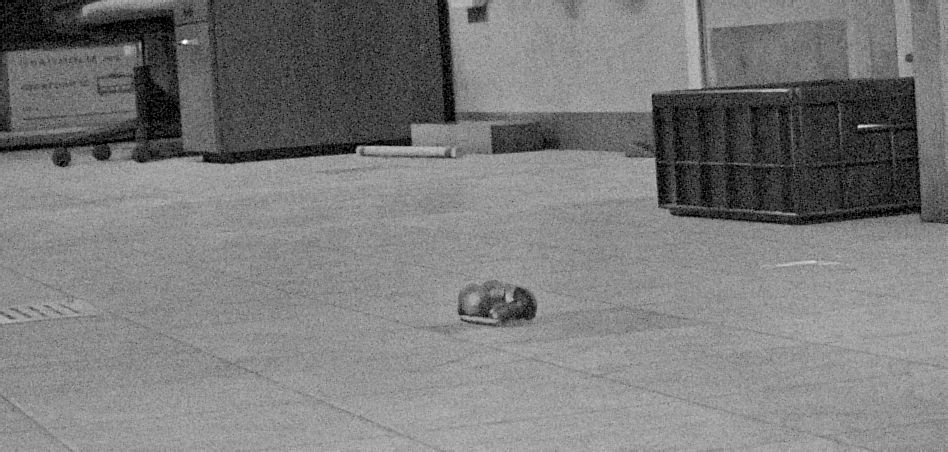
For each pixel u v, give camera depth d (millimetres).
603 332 2102
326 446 1575
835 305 2185
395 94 6657
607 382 1787
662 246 2947
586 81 5787
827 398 1633
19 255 3540
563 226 3391
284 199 4569
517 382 1821
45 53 9347
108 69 9430
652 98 3463
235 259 3193
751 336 2002
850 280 2395
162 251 3427
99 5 7014
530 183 4550
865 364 1785
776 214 3157
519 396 1746
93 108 9416
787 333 2005
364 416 1698
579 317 2232
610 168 4908
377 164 5844
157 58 9955
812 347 1904
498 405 1708
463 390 1797
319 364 2011
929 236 2832
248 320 2402
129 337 2316
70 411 1819
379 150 6266
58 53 9364
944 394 1612
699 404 1647
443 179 4915
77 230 4046
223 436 1646
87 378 2016
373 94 6638
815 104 3114
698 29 5134
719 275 2538
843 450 1425
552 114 6018
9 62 9300
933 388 1642
